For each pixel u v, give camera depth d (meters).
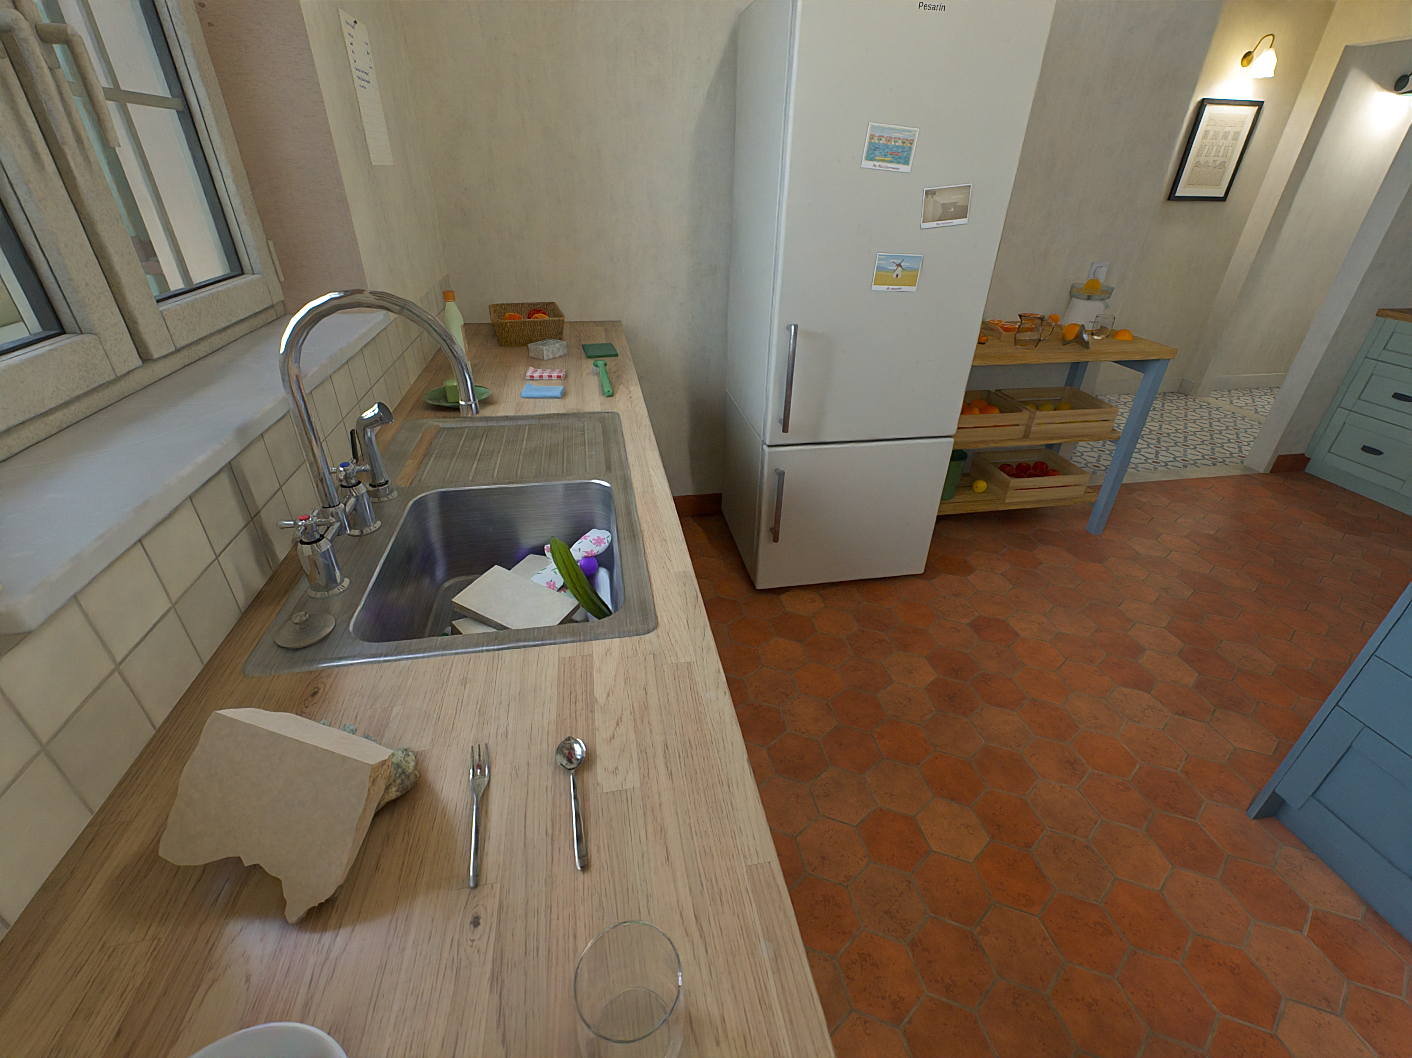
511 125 2.073
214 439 0.779
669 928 0.498
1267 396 4.773
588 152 2.151
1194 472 3.503
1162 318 4.501
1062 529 2.907
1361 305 3.076
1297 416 3.357
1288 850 1.535
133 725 0.627
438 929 0.493
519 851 0.551
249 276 1.257
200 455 0.737
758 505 2.256
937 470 2.250
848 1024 1.203
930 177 1.749
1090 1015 1.224
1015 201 2.508
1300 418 3.368
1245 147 3.970
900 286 1.885
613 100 2.091
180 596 0.711
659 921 0.502
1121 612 2.362
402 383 1.607
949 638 2.208
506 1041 0.431
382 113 1.604
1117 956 1.318
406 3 1.876
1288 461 3.494
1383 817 1.332
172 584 0.699
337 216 1.335
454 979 0.463
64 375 0.773
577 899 0.516
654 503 1.124
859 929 1.354
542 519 1.213
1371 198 4.341
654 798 0.600
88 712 0.575
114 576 0.618
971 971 1.287
